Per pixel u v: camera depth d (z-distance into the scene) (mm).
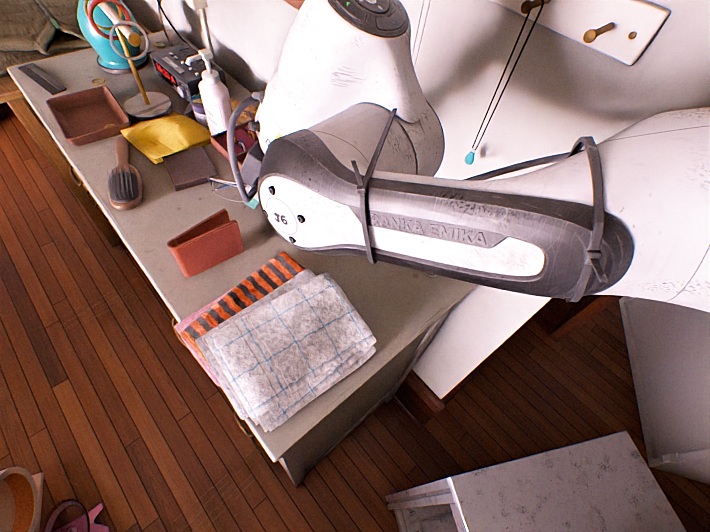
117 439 1267
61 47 1111
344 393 573
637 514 649
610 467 690
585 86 435
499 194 195
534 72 469
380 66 276
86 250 1686
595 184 177
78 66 1012
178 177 786
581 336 1660
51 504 1150
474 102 554
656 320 1549
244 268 687
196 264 650
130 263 1668
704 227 166
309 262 708
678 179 168
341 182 238
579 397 1498
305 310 580
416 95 299
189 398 1363
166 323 1521
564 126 475
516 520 628
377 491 1247
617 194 174
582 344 1637
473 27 498
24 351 1406
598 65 415
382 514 1212
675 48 361
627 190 173
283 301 580
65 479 1189
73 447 1242
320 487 1239
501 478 663
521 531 620
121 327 1494
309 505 1208
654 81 386
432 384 1162
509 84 501
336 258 719
